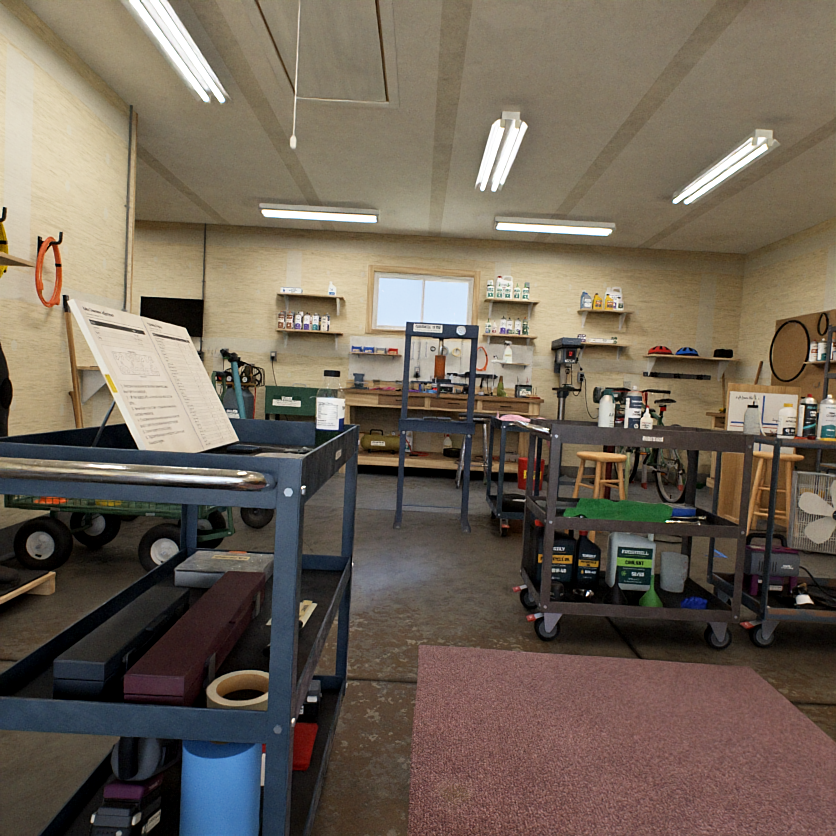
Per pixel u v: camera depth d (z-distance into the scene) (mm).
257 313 6853
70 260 3361
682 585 2622
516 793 1385
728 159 4131
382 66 3257
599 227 5877
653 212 5522
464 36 2948
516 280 6837
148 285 6837
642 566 2500
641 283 6840
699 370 6888
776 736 1686
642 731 1675
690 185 4659
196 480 691
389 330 6829
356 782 1400
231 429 1291
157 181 5417
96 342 883
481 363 6882
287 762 797
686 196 4913
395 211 5937
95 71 3492
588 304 6644
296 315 6682
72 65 3279
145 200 6029
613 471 6944
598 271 6833
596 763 1516
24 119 2917
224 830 830
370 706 1737
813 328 5531
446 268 6830
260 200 5819
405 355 4069
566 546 2491
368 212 5908
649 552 2497
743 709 1827
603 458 3812
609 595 2334
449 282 6937
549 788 1409
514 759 1514
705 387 6898
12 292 2900
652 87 3328
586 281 6838
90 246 3553
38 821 1224
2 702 796
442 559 3292
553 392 6899
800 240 5833
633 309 6854
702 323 6862
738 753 1593
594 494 3837
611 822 1307
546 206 5520
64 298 3303
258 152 4597
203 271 6806
